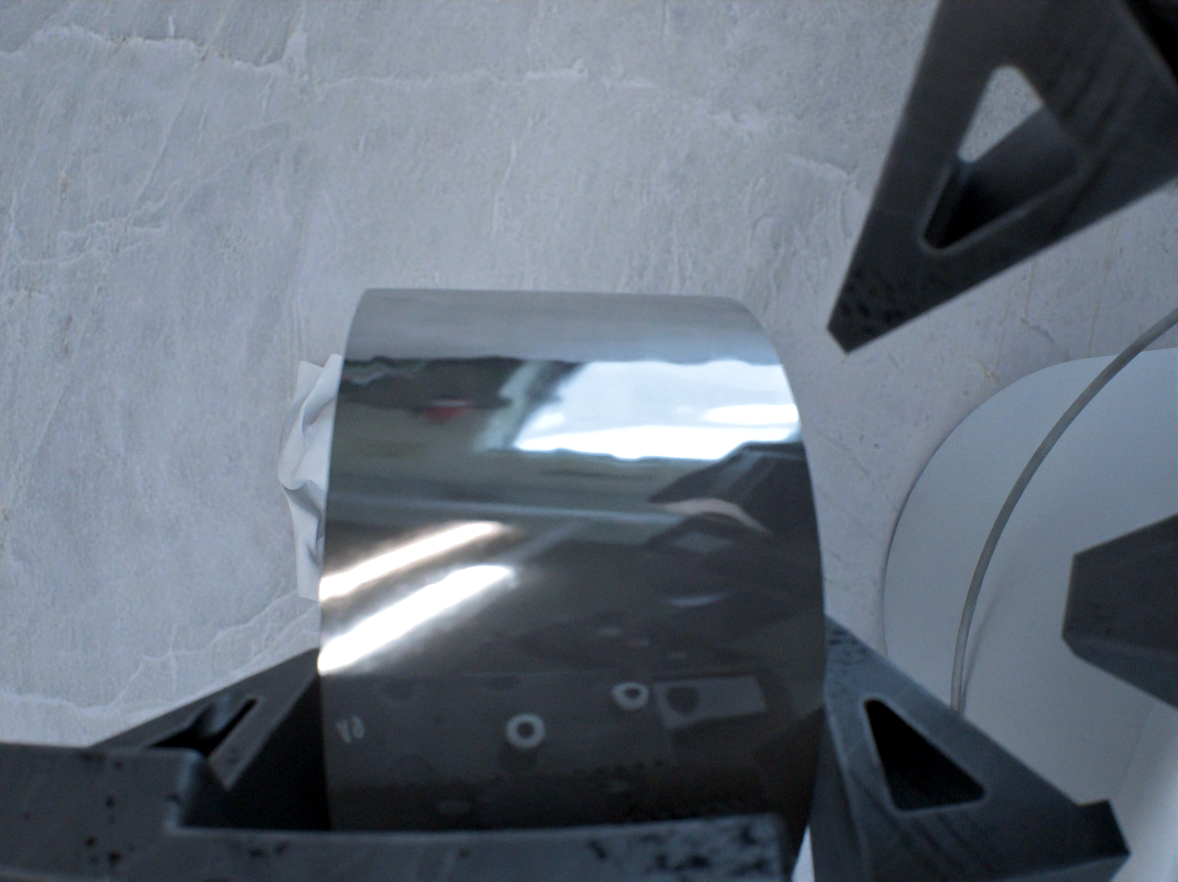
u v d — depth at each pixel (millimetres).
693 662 109
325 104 394
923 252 85
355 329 129
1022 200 78
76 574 417
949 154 78
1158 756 144
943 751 103
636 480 115
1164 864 140
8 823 74
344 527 108
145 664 422
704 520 114
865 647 119
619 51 392
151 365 406
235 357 406
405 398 119
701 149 397
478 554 109
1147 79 64
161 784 79
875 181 399
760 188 399
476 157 397
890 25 391
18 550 415
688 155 398
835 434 411
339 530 108
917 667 347
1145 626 96
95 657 421
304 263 402
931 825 95
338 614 105
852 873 97
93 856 72
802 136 397
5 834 73
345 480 111
